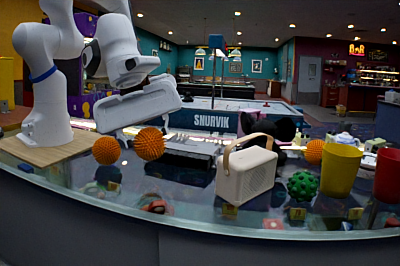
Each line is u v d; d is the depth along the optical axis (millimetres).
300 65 8450
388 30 5483
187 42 12535
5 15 2971
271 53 12648
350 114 6028
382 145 632
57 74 593
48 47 555
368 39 7228
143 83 7380
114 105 449
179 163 563
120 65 435
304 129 4514
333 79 8185
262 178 420
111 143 520
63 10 581
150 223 345
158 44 10445
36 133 557
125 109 449
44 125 571
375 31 5887
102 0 536
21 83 3473
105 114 440
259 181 413
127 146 443
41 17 3796
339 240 283
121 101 451
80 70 2682
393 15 4130
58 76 597
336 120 5499
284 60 10045
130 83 495
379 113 2702
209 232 325
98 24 473
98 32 473
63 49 611
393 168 335
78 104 2727
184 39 11368
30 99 3182
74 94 2727
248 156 423
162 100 467
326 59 8189
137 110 453
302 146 727
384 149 404
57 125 598
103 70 508
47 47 552
